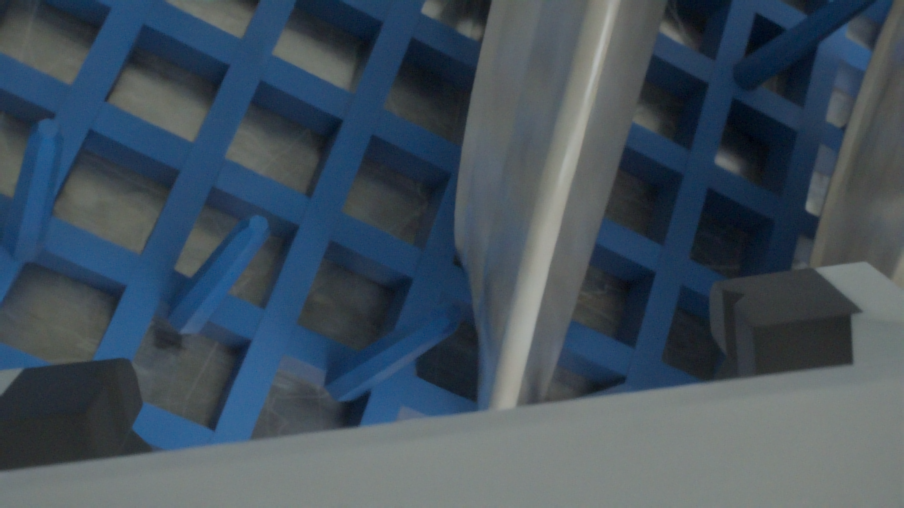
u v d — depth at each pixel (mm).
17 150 343
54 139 250
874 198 298
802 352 107
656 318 381
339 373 329
